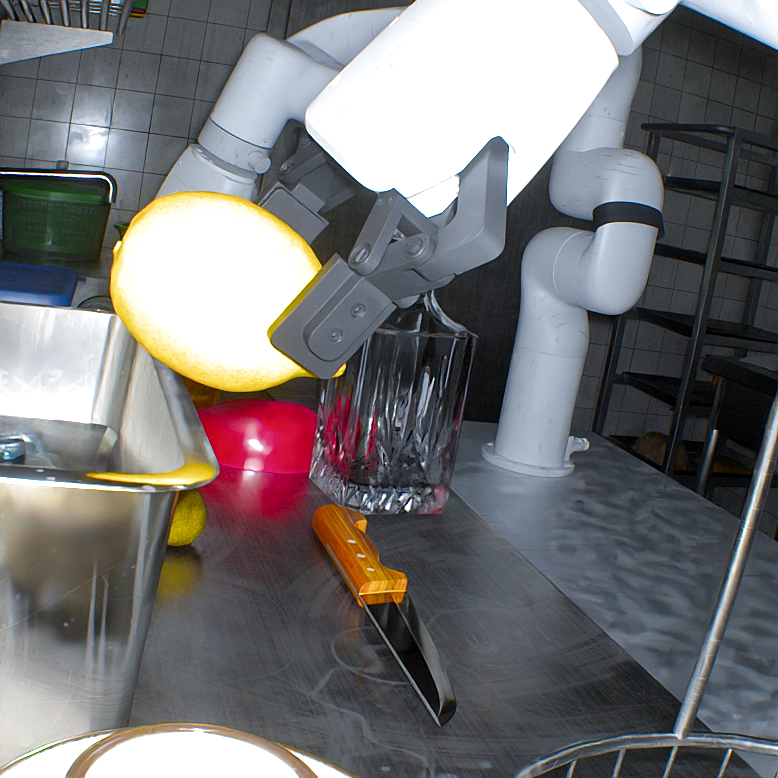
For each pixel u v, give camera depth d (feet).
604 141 3.729
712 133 9.064
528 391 3.939
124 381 1.898
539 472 3.934
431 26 1.156
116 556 1.023
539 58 1.043
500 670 1.721
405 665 1.618
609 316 9.204
